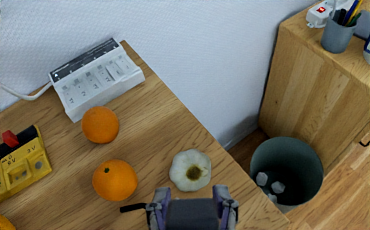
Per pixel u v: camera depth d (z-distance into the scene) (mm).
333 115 772
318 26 675
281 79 907
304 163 983
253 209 286
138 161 333
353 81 633
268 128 1179
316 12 710
